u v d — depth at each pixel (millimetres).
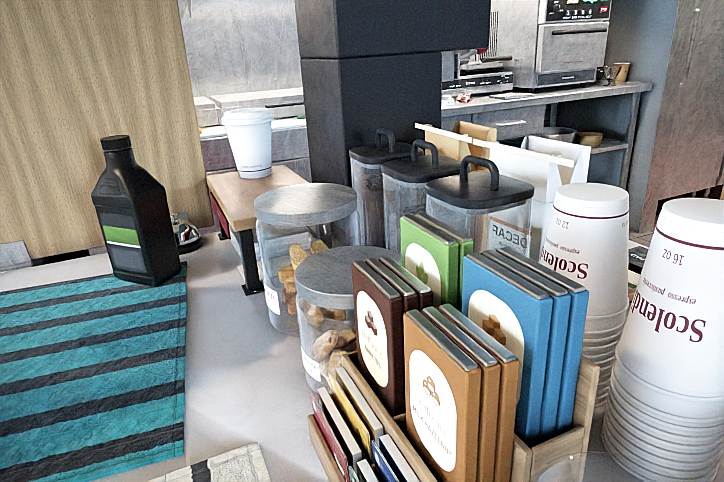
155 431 484
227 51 2533
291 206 591
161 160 914
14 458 461
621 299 448
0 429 498
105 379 566
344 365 446
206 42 2480
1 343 651
